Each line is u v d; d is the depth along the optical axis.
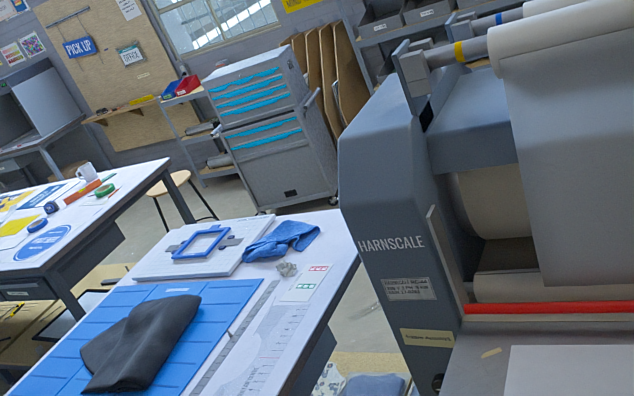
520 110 1.072
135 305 1.988
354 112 4.456
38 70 5.913
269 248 1.871
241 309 1.707
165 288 2.011
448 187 1.279
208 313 1.757
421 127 1.197
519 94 1.065
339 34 4.404
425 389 1.406
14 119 6.578
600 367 1.017
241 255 1.958
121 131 6.164
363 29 4.027
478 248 1.413
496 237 1.336
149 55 5.448
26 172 7.344
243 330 1.613
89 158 6.684
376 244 1.221
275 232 1.948
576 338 1.093
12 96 6.580
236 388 1.413
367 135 1.202
